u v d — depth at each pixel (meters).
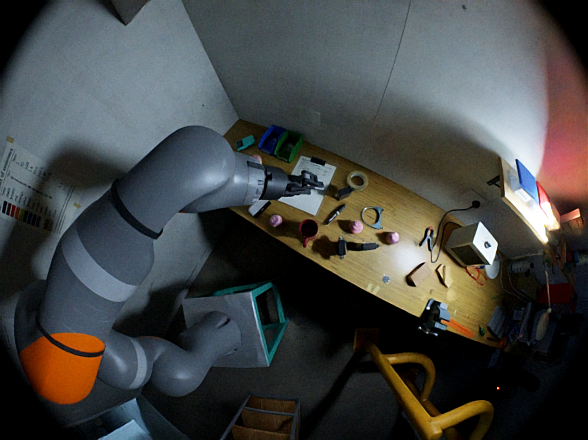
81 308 0.073
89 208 0.111
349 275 0.659
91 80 0.226
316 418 0.846
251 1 0.292
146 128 0.557
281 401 0.916
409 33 0.224
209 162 0.180
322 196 0.789
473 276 0.552
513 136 0.211
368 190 0.777
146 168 0.137
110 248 0.115
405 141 0.537
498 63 0.121
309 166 0.853
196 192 0.173
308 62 0.463
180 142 0.161
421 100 0.367
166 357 0.286
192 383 0.276
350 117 0.598
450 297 0.547
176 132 0.165
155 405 0.835
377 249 0.680
